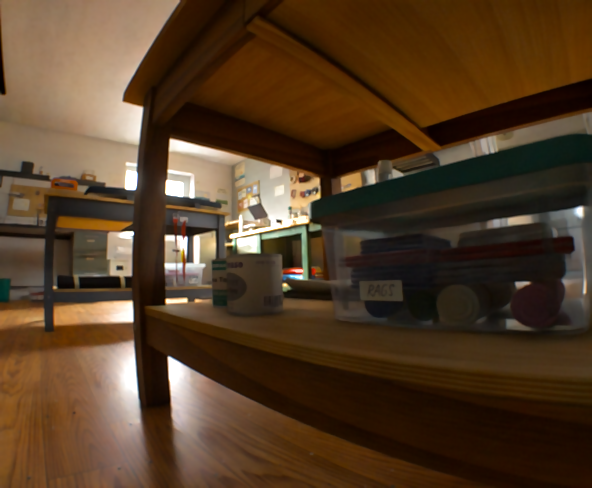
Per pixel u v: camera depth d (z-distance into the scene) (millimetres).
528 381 147
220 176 5537
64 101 3014
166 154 743
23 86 2572
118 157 4280
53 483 318
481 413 165
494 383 163
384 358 227
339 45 471
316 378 276
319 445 484
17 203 3241
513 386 153
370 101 634
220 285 655
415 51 473
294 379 298
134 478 367
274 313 536
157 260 702
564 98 611
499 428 155
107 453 424
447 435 180
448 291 313
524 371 153
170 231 2576
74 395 653
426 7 369
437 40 438
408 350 241
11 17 1683
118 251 4122
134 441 477
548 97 643
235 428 556
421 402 198
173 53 614
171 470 400
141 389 652
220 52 478
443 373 189
